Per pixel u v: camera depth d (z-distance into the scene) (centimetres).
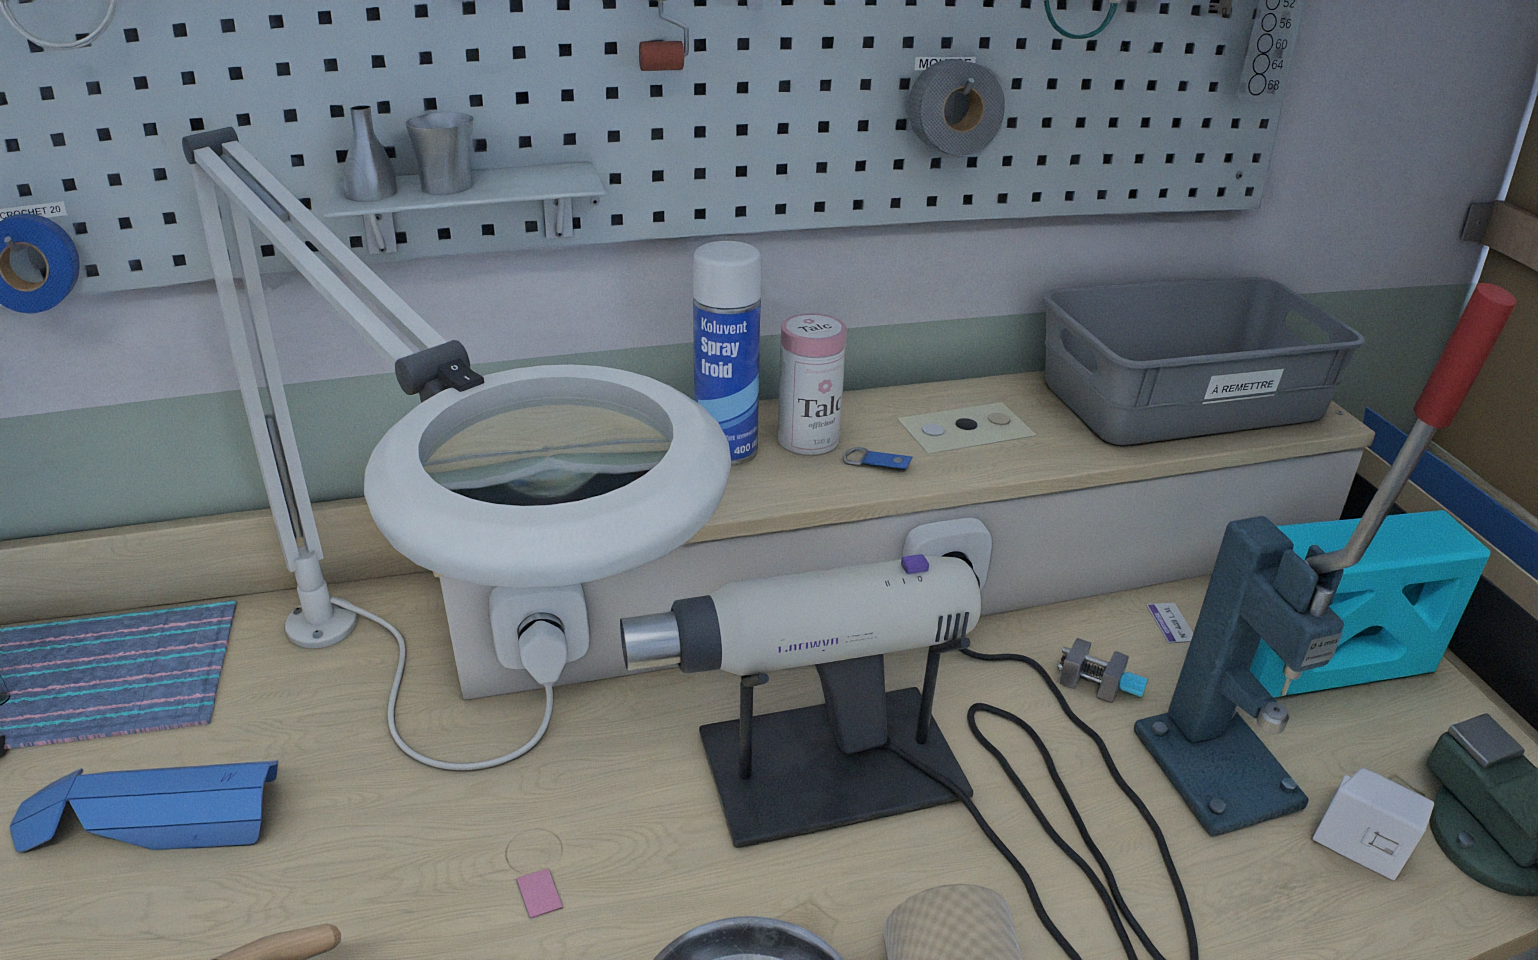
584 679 95.5
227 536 99.7
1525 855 75.7
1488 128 119.4
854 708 82.6
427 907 74.6
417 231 90.0
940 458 100.1
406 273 93.8
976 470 98.5
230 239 85.5
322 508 101.6
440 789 84.2
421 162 81.3
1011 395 111.4
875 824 83.2
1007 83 97.9
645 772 87.0
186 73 79.5
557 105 87.8
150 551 98.0
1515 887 76.1
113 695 89.8
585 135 89.8
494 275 96.3
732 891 77.4
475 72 84.4
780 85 94.4
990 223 107.8
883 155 98.4
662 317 103.3
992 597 104.5
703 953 70.5
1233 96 105.1
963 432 104.2
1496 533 113.7
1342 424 109.1
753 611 74.5
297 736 88.0
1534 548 108.4
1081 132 102.7
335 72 81.2
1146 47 99.6
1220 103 105.1
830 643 76.0
